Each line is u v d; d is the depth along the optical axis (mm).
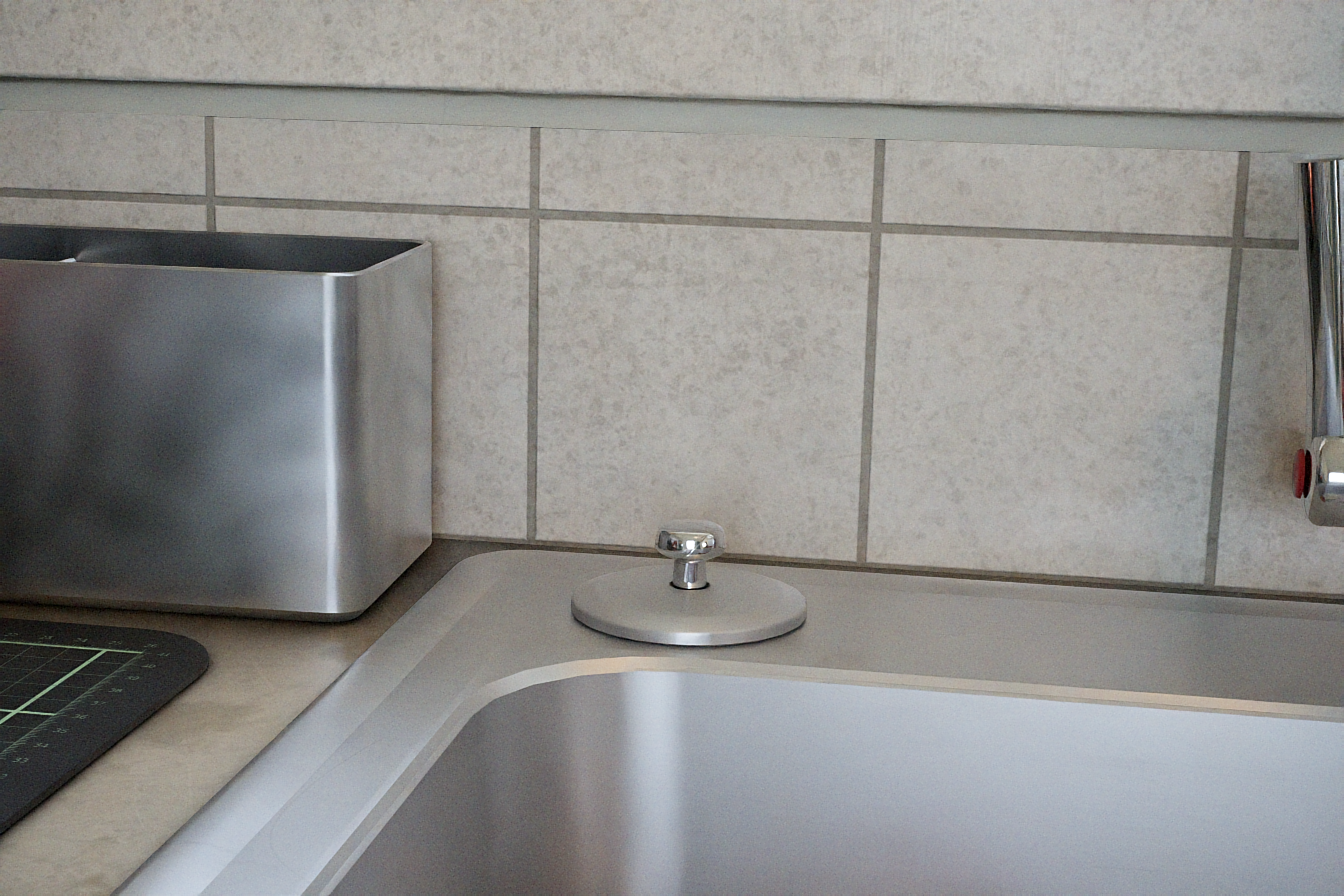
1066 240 620
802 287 637
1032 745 533
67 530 581
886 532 648
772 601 577
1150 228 615
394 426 599
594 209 643
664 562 636
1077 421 631
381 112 653
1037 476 636
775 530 654
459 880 497
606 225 643
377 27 634
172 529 576
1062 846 536
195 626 573
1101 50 599
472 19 628
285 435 566
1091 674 542
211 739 486
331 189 656
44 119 668
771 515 654
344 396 563
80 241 654
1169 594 614
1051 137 619
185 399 568
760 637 562
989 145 618
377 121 653
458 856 497
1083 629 582
